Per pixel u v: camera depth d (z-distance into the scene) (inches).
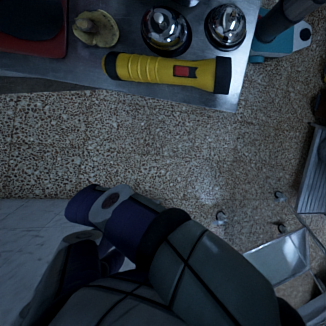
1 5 5.02
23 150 35.49
